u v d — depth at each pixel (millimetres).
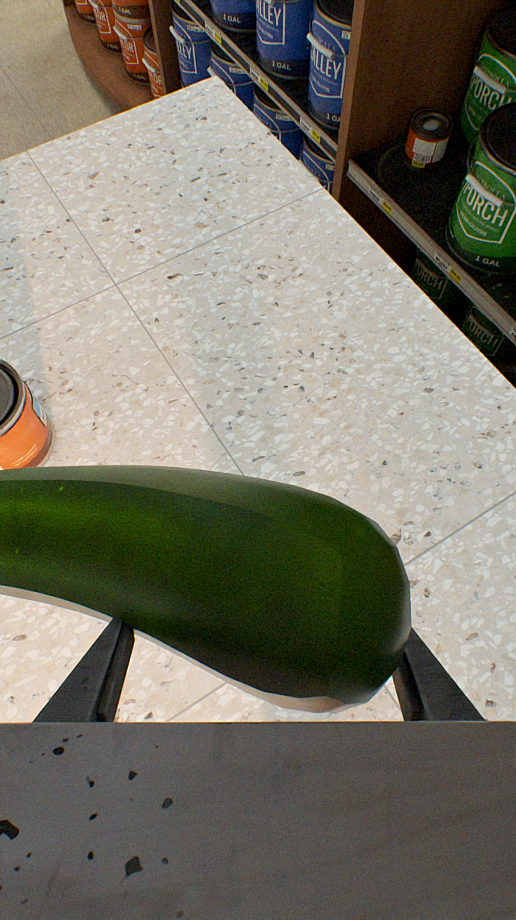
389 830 70
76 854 67
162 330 542
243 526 117
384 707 404
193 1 1353
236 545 115
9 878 65
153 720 402
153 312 551
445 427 496
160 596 126
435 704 115
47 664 419
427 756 78
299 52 1177
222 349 533
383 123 1097
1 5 2290
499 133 878
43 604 437
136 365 526
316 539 109
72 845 68
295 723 83
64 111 2015
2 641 426
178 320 547
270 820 71
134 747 80
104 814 71
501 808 72
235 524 118
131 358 530
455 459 483
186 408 507
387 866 66
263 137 653
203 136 655
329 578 105
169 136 656
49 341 539
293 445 491
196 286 564
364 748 79
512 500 467
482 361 524
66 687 120
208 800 73
